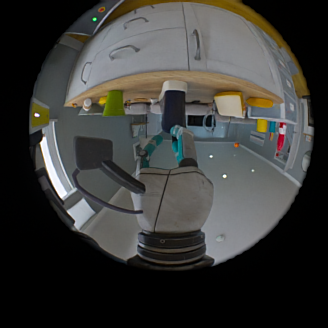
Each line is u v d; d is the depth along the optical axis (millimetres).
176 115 255
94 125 866
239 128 4297
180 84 244
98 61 252
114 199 1008
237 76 199
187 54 212
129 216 779
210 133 4810
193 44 202
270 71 160
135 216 811
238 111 255
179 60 218
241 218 527
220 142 4779
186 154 80
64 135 410
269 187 782
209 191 58
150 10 174
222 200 1092
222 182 1615
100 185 829
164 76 220
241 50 179
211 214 846
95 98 376
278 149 308
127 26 208
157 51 221
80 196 373
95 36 240
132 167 1862
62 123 383
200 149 3917
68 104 329
